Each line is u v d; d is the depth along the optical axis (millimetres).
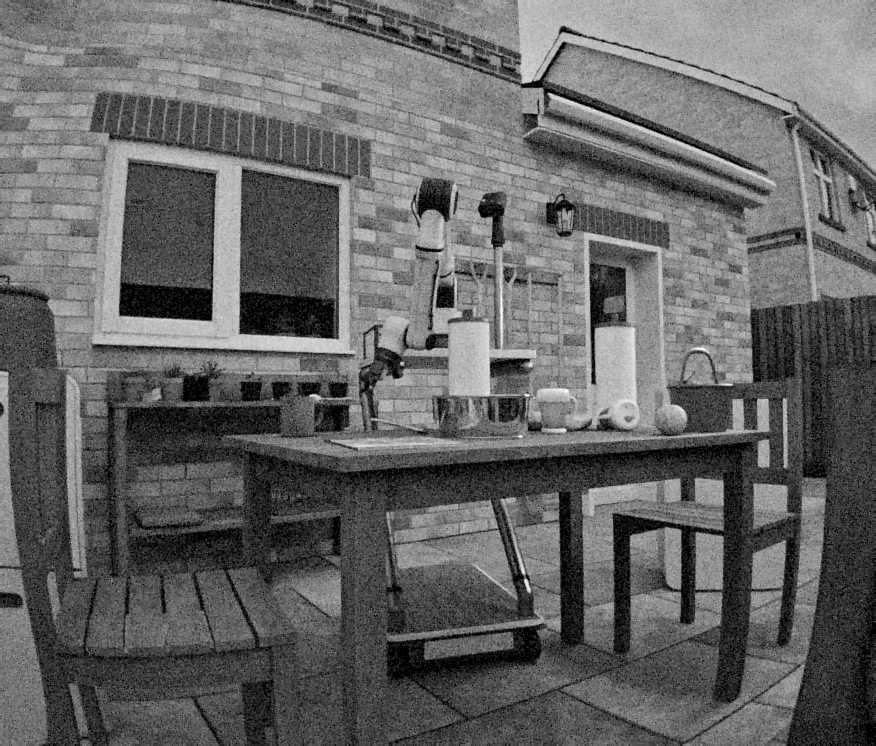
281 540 3160
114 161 2830
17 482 804
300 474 1225
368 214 3521
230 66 3122
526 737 1439
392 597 1822
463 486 1095
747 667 1729
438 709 1598
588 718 1522
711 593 2529
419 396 3643
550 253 4269
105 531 2717
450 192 1539
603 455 1289
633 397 1757
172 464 2899
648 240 4839
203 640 919
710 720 1420
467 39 3955
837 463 836
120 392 2767
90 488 2691
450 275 1838
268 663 955
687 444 1352
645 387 4968
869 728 775
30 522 809
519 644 1867
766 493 2510
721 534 1692
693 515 1929
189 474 2936
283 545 3167
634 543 3497
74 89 2665
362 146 3521
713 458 1494
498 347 2161
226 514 2836
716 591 2552
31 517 810
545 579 2806
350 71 3501
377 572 979
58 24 2578
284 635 960
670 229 4997
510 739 1432
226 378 3029
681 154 4715
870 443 790
